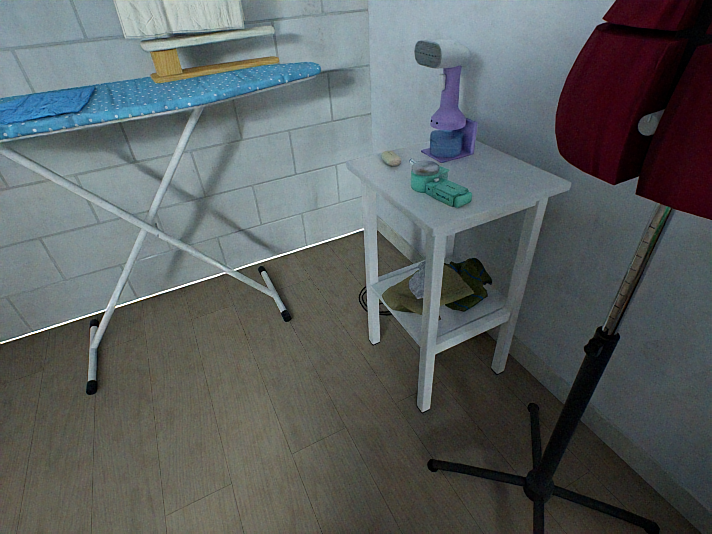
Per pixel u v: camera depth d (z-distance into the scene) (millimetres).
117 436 1283
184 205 1692
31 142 1352
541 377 1348
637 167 502
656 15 417
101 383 1455
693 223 808
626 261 961
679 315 889
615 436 1142
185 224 1737
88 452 1245
